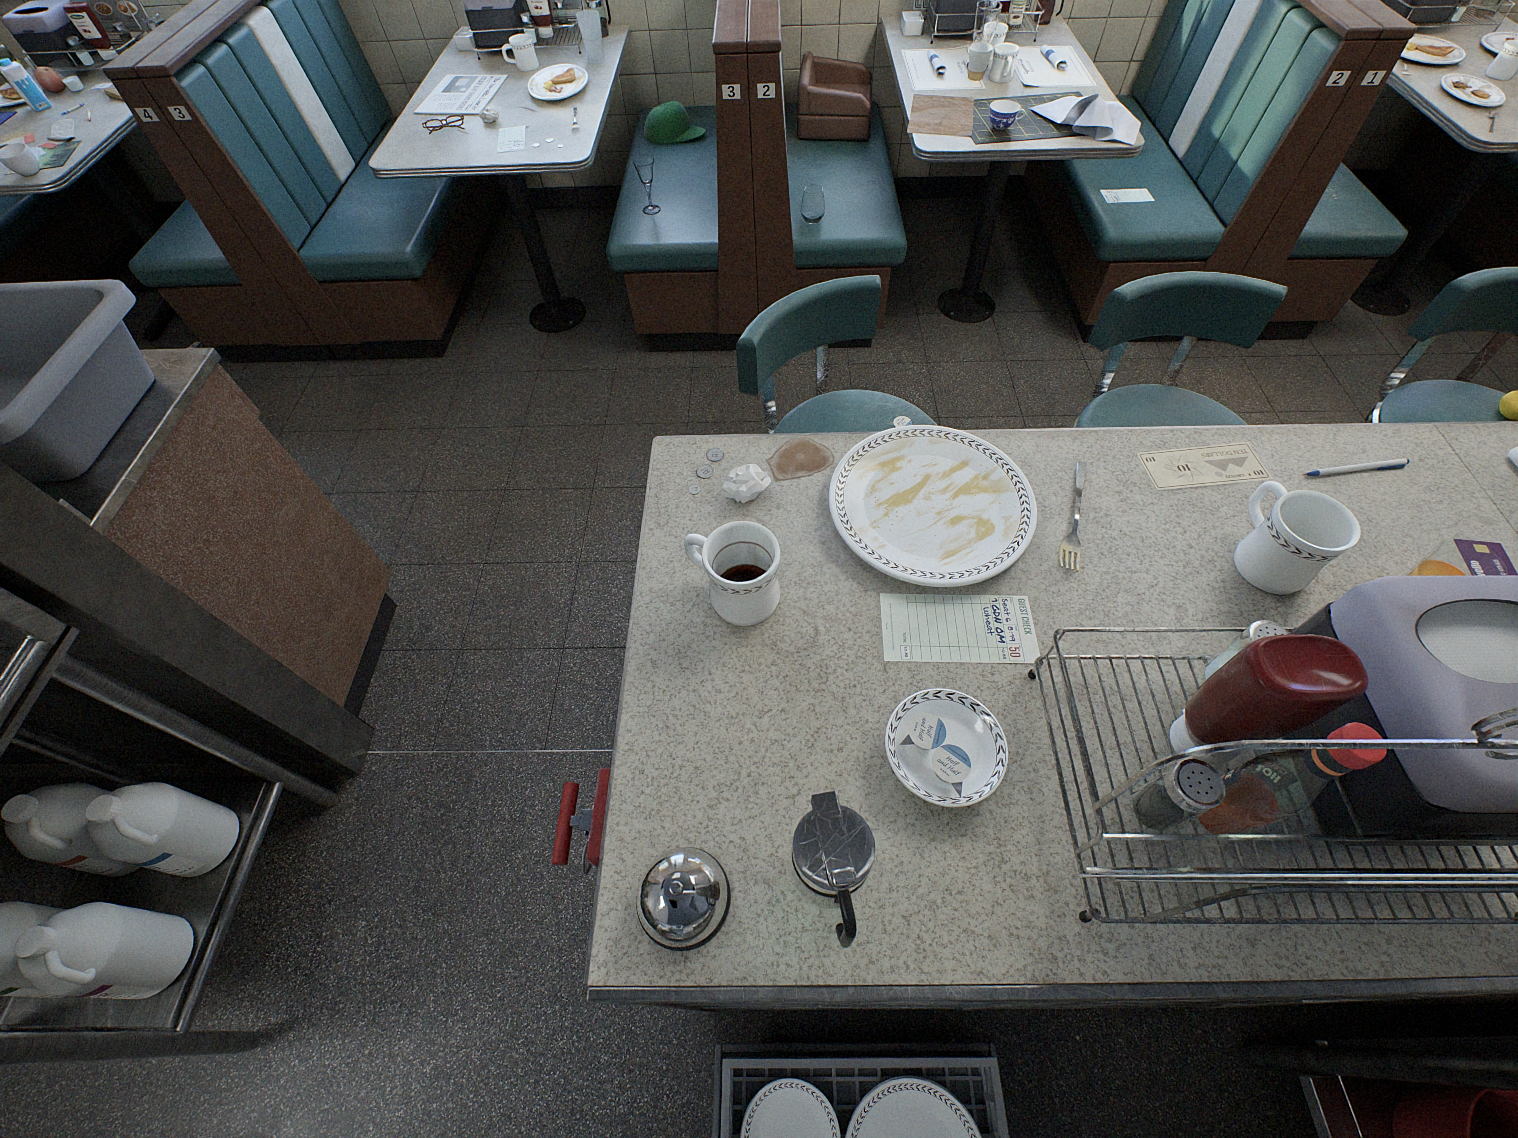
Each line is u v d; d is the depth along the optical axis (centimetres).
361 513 229.6
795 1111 123.8
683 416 251.7
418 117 230.2
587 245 317.3
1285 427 92.8
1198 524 83.9
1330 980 57.0
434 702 190.3
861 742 69.6
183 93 193.2
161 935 128.8
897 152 315.6
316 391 265.1
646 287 246.5
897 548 81.7
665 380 263.1
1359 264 238.6
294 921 159.8
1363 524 83.3
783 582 80.7
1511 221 262.9
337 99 260.3
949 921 60.2
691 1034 145.6
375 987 151.8
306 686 159.4
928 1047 130.6
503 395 260.8
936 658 74.6
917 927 60.1
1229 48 228.8
